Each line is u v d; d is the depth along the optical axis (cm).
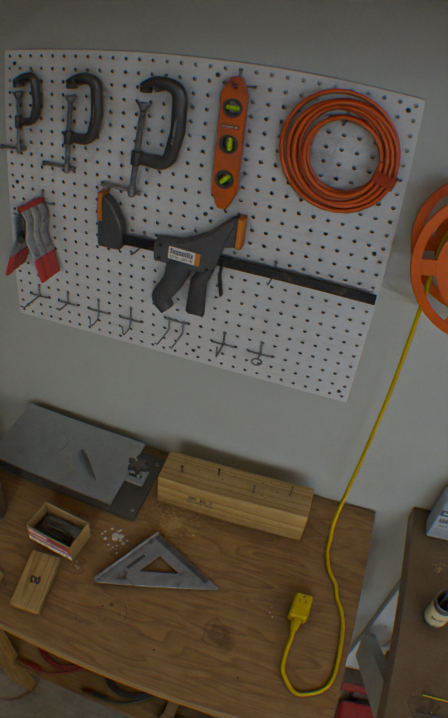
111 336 119.7
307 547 118.6
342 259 93.1
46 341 130.6
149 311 112.5
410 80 74.0
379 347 103.4
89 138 91.2
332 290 94.2
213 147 88.6
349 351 103.2
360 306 97.1
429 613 96.8
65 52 85.0
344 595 108.9
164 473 121.0
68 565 108.6
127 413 135.8
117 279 110.4
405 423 111.4
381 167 77.5
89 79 84.6
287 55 77.8
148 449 138.0
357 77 76.6
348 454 121.1
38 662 141.6
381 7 68.5
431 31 68.2
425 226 74.2
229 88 79.2
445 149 78.5
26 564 105.2
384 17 69.4
